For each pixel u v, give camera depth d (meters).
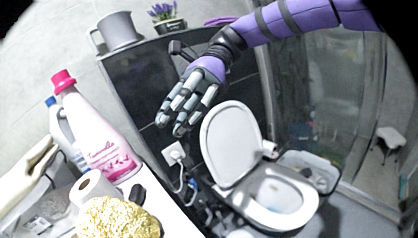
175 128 0.263
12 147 0.337
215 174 0.736
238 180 0.824
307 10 0.118
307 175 0.933
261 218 0.625
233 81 0.692
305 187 0.655
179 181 0.744
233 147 0.767
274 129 1.241
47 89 0.368
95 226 0.184
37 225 0.257
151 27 0.483
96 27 0.332
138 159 0.457
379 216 0.588
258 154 0.874
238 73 0.688
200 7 0.532
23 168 0.219
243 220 1.078
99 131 0.352
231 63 0.265
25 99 0.323
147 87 0.498
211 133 0.686
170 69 0.514
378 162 0.857
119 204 0.234
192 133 0.681
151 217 0.262
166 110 0.212
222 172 0.768
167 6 0.414
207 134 0.677
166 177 0.692
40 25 0.230
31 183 0.228
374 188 0.736
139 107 0.512
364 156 0.660
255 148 0.850
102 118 0.359
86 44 0.383
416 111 0.408
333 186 0.762
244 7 0.639
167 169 0.680
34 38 0.243
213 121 0.677
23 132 0.357
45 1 0.180
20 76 0.274
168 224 0.280
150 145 0.593
